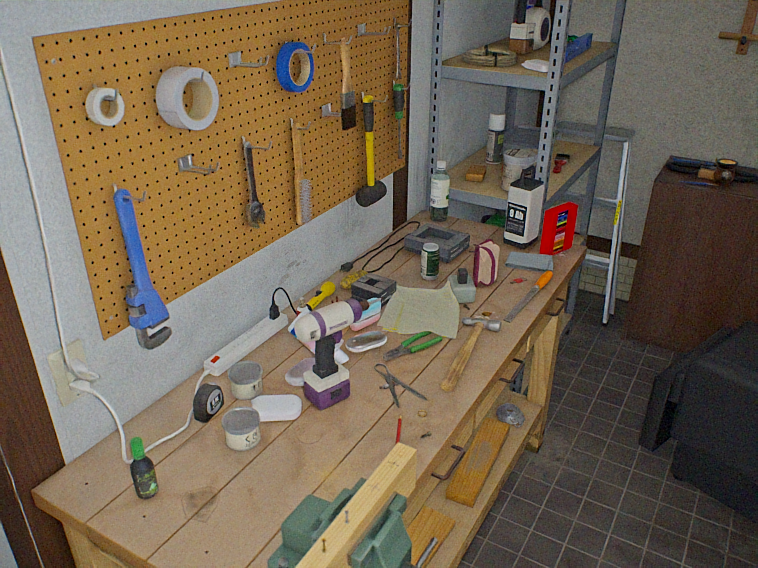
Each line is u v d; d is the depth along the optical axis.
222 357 1.578
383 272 2.019
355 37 1.779
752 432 2.062
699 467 2.346
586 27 3.124
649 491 2.390
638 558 2.139
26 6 1.025
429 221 2.361
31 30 1.041
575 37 2.638
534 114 3.372
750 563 2.126
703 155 3.096
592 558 2.138
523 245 2.146
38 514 1.280
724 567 2.112
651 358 3.116
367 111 1.872
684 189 2.798
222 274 1.582
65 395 1.263
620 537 2.212
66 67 1.083
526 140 2.829
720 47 2.883
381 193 1.997
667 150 3.167
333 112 1.747
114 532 1.161
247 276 1.667
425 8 2.119
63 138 1.109
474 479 2.067
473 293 1.842
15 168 1.074
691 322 3.021
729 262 2.828
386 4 1.871
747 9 2.764
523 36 2.354
